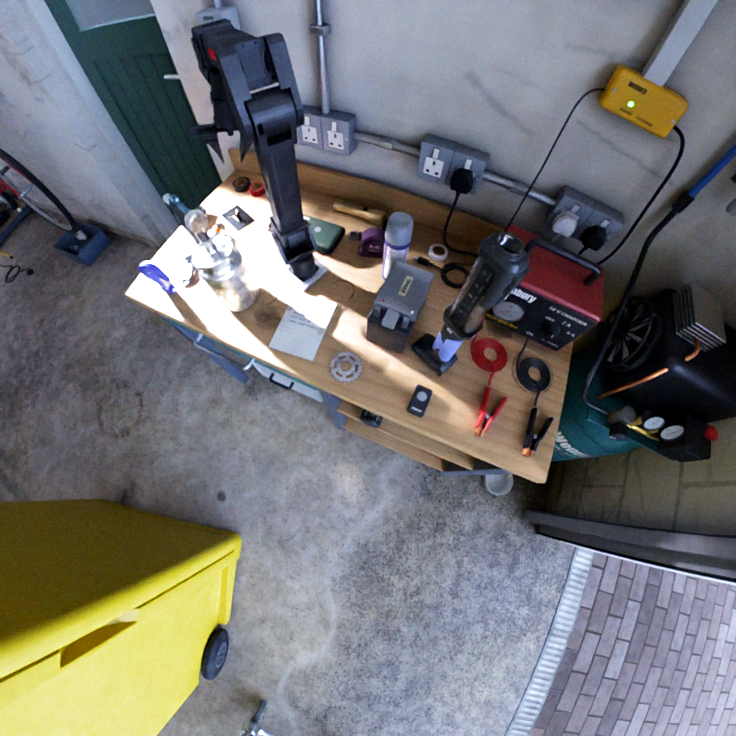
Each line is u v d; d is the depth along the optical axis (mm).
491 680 998
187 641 768
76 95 817
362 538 1205
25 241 1759
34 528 624
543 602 1115
